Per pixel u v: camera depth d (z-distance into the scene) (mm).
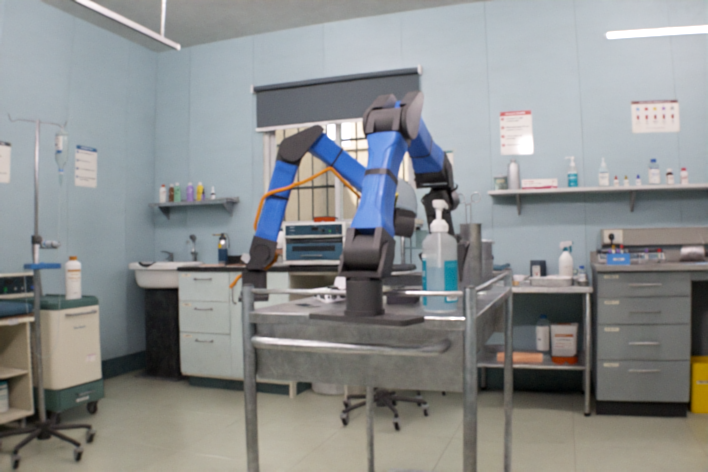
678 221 3468
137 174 4557
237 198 4485
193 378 3990
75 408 3319
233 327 3796
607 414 3096
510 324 1673
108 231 4235
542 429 2915
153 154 4749
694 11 3436
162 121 4744
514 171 3614
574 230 3679
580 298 3659
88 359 3120
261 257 1382
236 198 4488
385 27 4117
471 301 980
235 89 4515
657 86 3515
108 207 4239
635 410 3047
